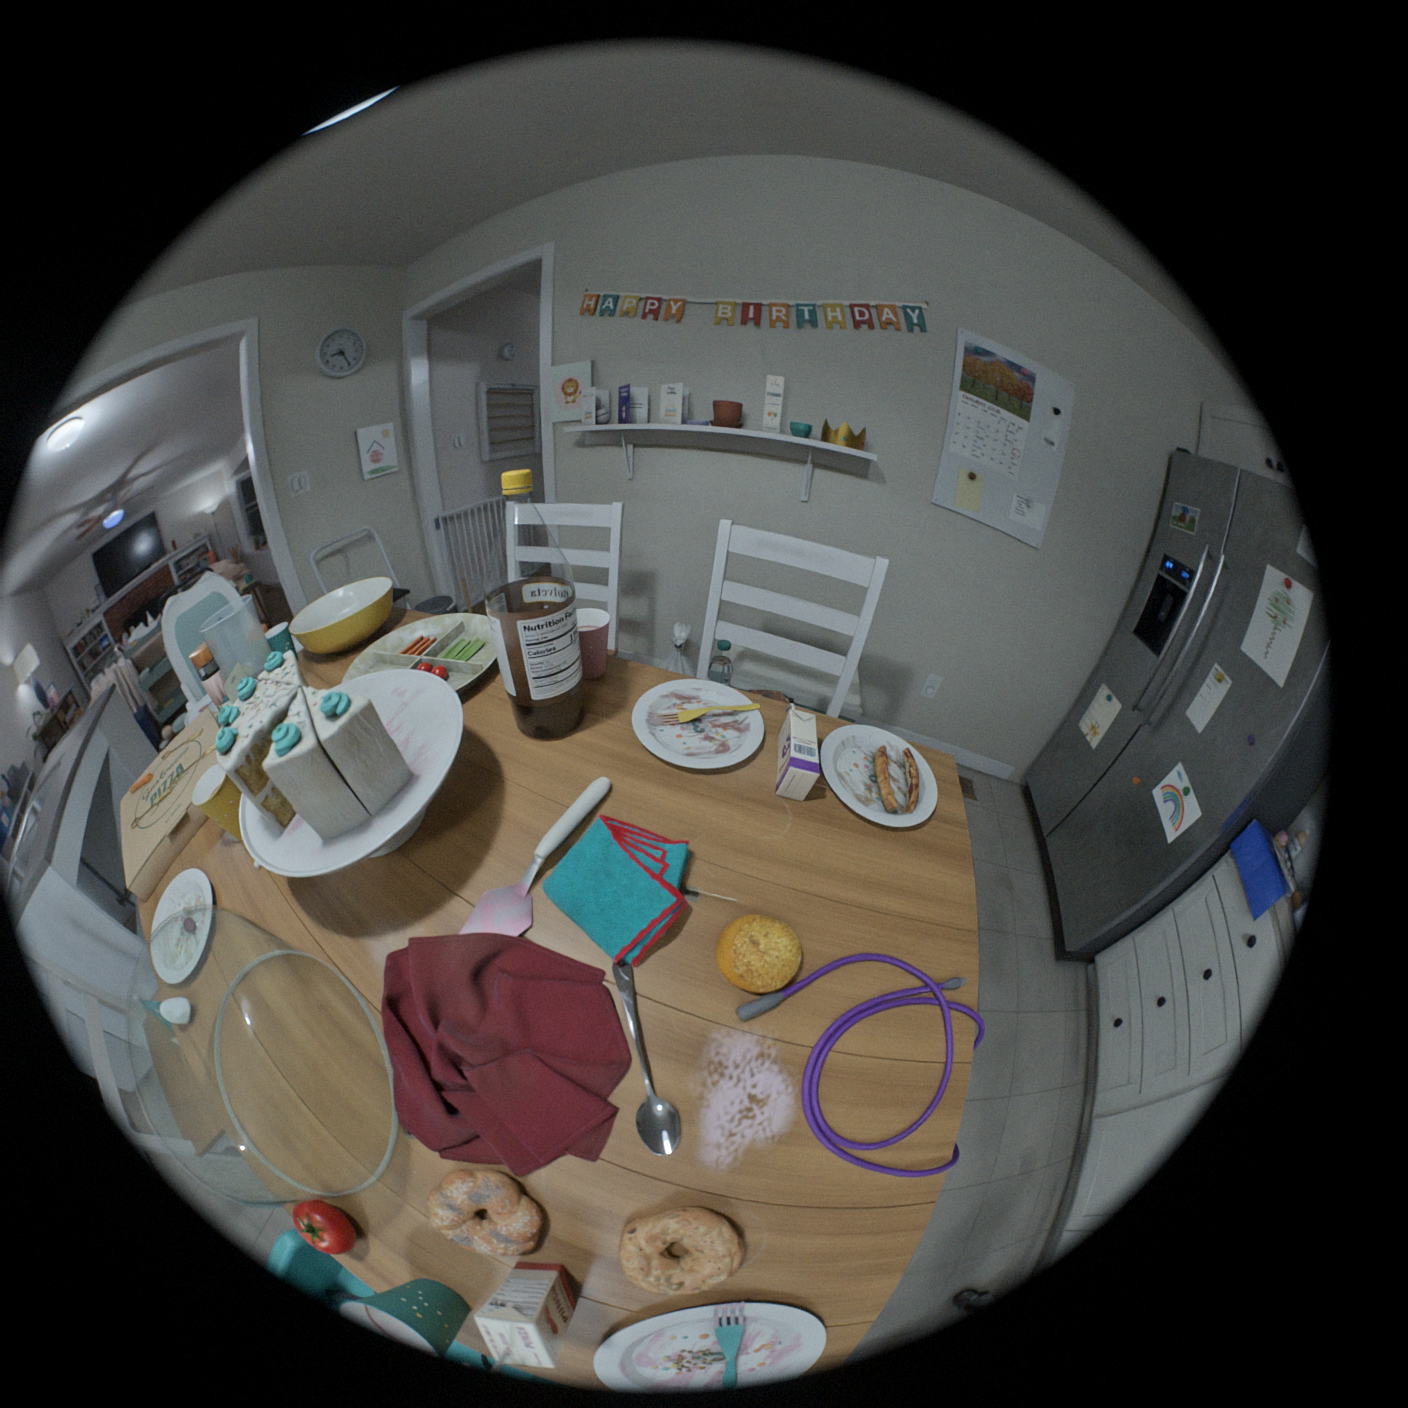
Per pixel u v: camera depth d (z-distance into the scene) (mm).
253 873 277
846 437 855
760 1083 202
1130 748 615
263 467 846
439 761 321
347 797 241
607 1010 250
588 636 538
